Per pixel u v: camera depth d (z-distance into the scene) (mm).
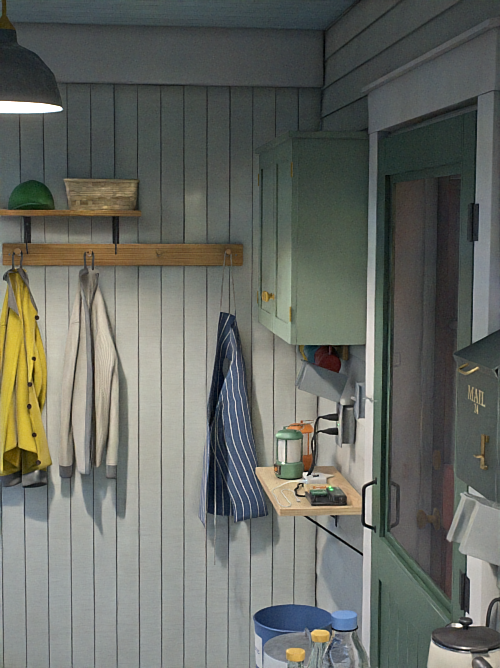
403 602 2985
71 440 4241
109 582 4391
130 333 4311
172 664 4450
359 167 3384
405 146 2938
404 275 3297
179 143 4267
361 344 3435
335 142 3369
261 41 4202
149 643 4431
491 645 1871
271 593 4469
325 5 3751
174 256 4284
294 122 4309
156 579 4411
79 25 4123
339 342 3426
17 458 4196
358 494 3642
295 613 4085
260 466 4416
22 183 4081
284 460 3845
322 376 4333
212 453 4283
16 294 4127
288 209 3479
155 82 4176
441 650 1885
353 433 3728
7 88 2934
